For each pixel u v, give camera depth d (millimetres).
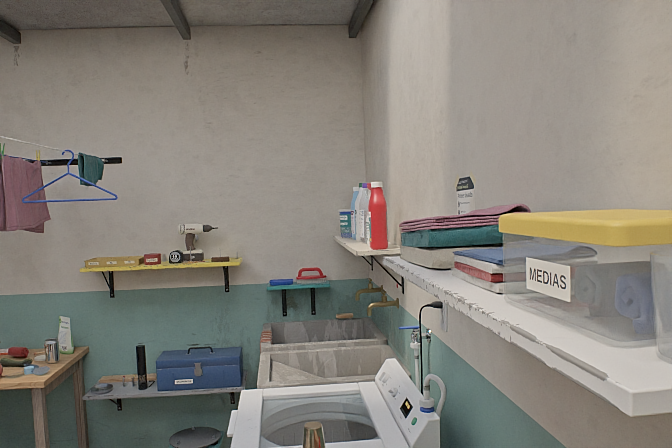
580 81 882
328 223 3085
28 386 2377
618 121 786
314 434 1138
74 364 2851
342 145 3074
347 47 3055
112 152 2950
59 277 2949
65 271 2951
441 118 1643
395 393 1696
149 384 2863
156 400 3029
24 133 2899
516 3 1100
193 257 2911
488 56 1261
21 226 2500
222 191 3018
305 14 2819
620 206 791
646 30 714
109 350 2992
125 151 2957
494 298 717
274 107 3028
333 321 3063
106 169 2951
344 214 2918
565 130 936
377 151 2709
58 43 2897
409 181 2077
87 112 2928
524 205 1010
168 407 3037
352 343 2595
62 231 2941
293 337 3044
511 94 1147
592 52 843
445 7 1556
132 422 3020
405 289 2215
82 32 2908
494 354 1297
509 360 1211
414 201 2013
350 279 3110
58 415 2977
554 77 965
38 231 2744
